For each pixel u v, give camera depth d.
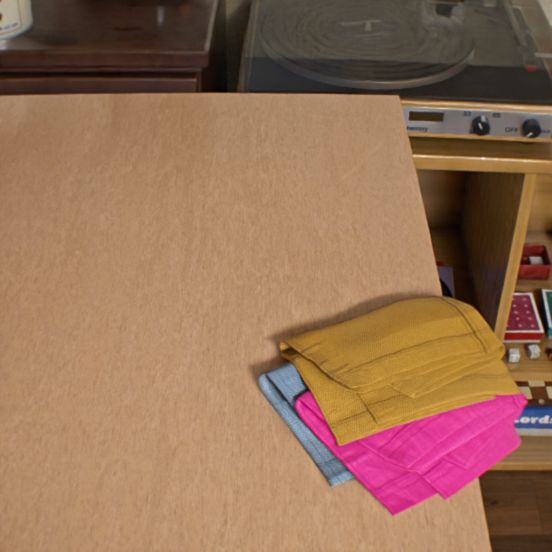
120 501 0.642
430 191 1.756
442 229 1.800
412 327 0.736
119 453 0.676
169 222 0.891
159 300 0.805
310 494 0.650
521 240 1.345
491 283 1.483
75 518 0.630
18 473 0.659
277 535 0.623
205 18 1.230
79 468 0.664
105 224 0.888
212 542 0.618
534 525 1.639
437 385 0.697
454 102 1.227
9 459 0.668
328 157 0.980
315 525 0.629
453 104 1.227
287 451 0.680
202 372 0.740
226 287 0.819
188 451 0.678
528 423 1.669
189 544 0.616
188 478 0.659
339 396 0.692
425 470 0.658
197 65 1.168
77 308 0.796
